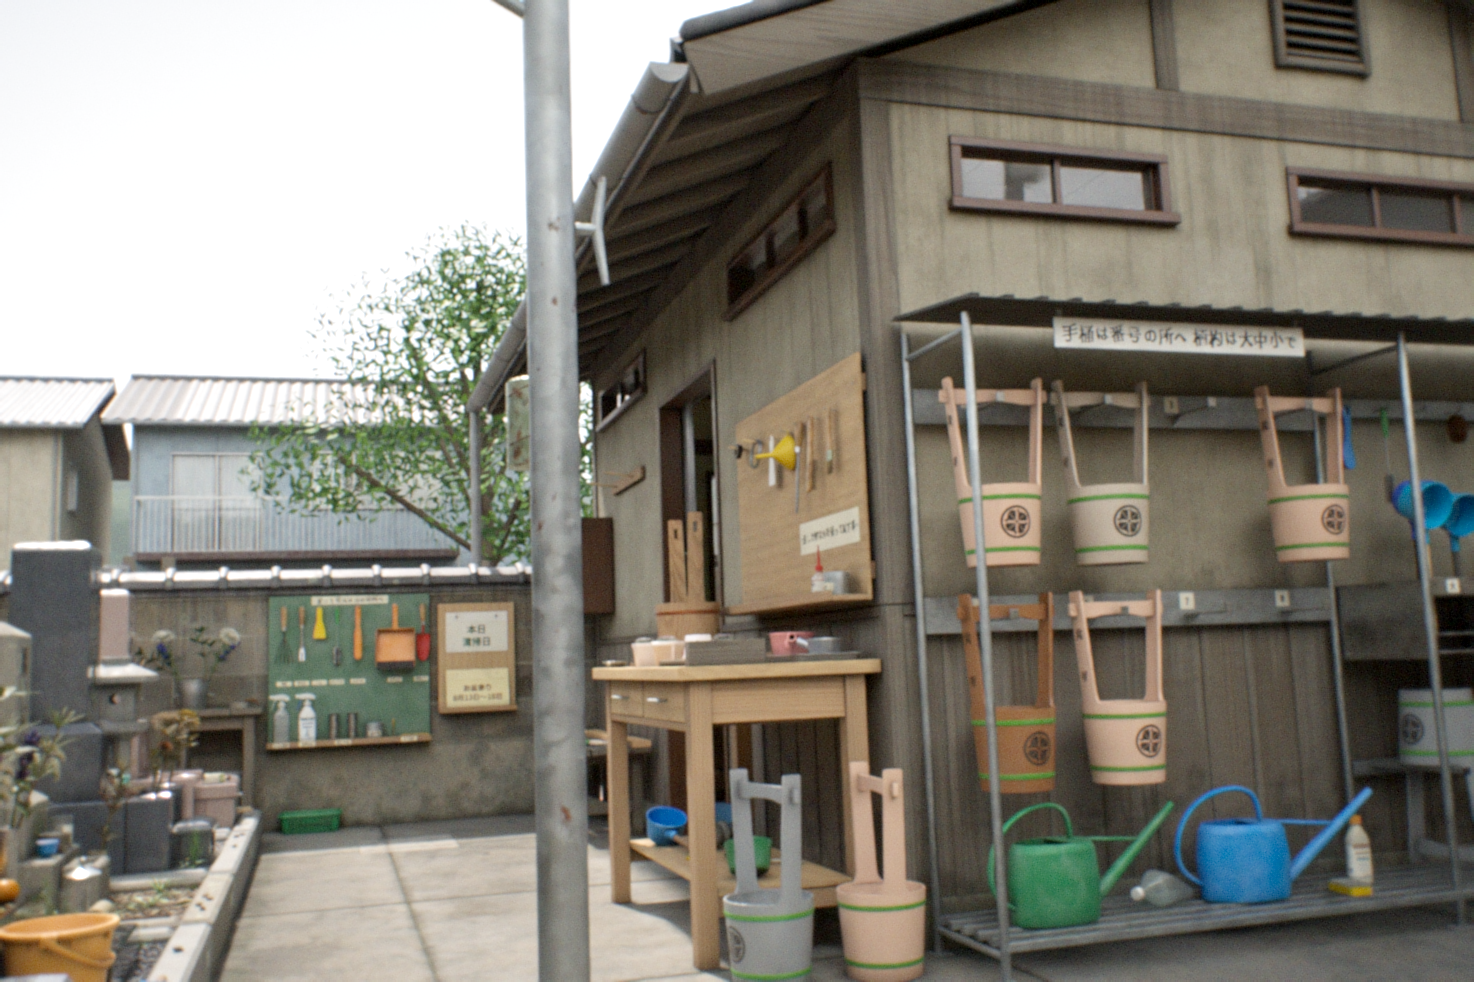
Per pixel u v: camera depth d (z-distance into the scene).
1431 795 4.228
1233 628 4.095
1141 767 3.593
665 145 3.981
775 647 4.016
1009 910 3.680
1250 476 4.193
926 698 3.693
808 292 4.383
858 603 3.964
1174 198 4.252
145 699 6.952
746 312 5.025
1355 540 4.283
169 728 4.792
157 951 3.439
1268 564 4.168
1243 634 4.098
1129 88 4.244
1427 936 3.601
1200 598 4.017
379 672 7.295
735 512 5.150
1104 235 4.152
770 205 4.759
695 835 3.578
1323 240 4.412
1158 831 3.919
